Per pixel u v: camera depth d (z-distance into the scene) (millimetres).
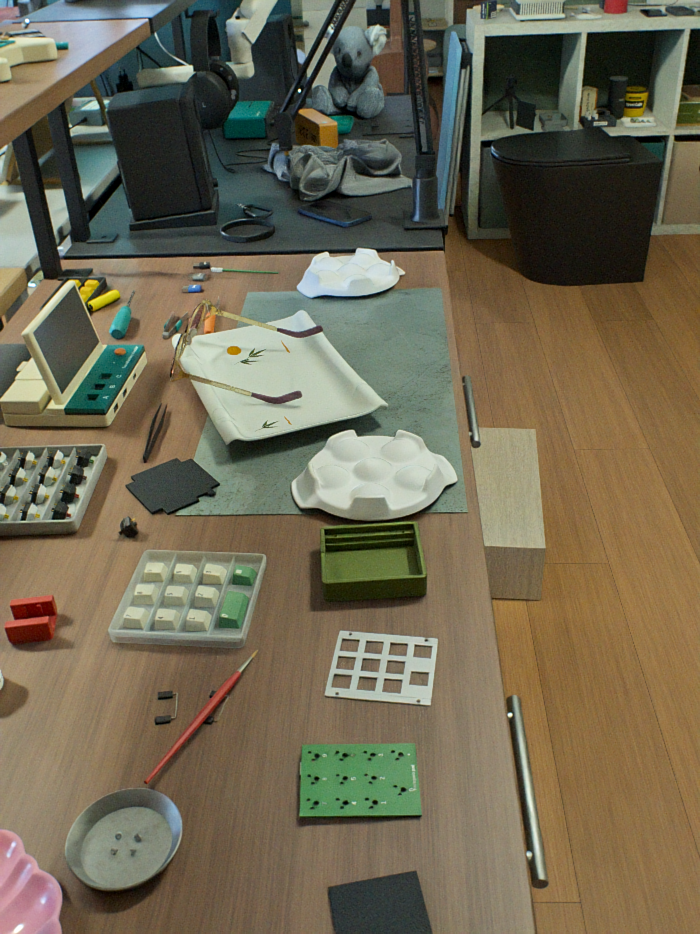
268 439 985
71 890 560
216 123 1753
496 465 2052
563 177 2983
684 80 3684
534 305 3095
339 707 673
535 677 1707
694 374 2653
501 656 1755
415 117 1460
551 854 1406
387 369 1109
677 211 3566
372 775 617
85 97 2426
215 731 658
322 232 1526
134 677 705
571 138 3151
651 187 3021
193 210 1562
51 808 610
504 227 3624
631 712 1630
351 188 1704
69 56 1038
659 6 3397
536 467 2039
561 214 3058
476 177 3509
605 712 1632
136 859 573
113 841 584
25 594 791
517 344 2856
